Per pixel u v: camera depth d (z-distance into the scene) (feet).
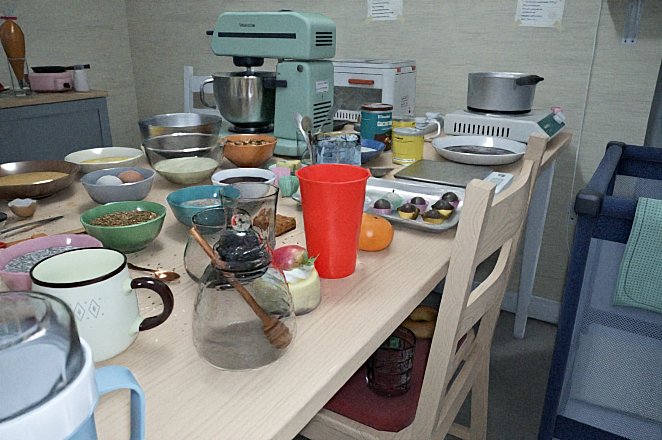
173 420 1.417
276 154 4.436
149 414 1.438
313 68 4.186
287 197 3.305
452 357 2.398
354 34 6.888
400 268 2.335
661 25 5.149
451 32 6.227
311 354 1.711
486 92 4.950
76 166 3.427
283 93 4.320
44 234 2.571
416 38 6.469
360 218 2.171
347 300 2.054
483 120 4.914
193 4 8.164
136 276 2.235
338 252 2.160
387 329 1.938
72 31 8.254
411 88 5.891
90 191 2.926
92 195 2.943
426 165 3.799
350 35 6.922
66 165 3.495
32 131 6.557
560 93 5.799
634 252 3.466
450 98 6.464
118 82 9.123
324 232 2.121
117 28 8.911
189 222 2.636
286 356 1.699
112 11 8.774
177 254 2.456
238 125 4.701
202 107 8.699
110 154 3.988
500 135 4.872
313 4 7.075
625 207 3.466
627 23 5.198
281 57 4.228
